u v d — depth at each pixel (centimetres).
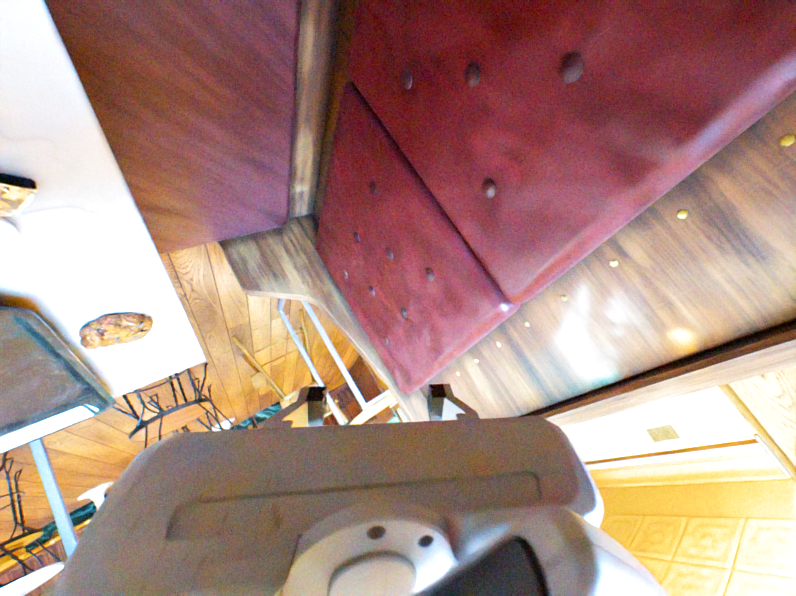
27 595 322.8
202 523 12.5
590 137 33.0
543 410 60.1
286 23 56.5
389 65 49.8
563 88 33.2
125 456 314.3
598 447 557.1
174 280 161.6
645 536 404.4
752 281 32.7
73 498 327.1
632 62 28.5
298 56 65.4
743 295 33.6
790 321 31.9
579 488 14.9
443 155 48.1
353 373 582.4
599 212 34.9
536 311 53.9
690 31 25.3
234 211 83.3
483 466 16.2
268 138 72.2
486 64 38.3
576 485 15.1
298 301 255.2
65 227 34.9
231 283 189.2
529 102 36.2
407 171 56.4
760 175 29.8
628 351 44.7
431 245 57.5
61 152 29.5
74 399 60.0
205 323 207.4
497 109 39.3
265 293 89.6
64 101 26.8
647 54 27.6
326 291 96.4
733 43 23.9
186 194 72.0
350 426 17.6
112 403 63.1
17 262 35.0
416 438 17.3
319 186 96.3
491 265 48.8
